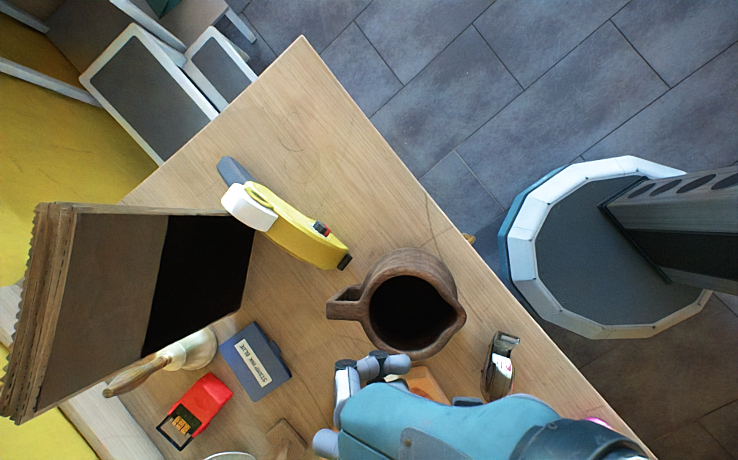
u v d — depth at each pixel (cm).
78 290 32.6
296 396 63.3
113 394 49.0
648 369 141.8
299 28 149.2
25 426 57.7
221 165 59.6
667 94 135.7
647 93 136.3
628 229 112.0
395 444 18.4
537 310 125.7
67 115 116.2
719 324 138.4
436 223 58.6
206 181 62.9
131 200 64.6
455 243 58.5
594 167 119.1
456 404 19.5
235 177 55.6
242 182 54.4
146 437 66.3
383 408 19.4
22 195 83.8
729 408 139.9
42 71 123.1
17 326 31.4
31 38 132.3
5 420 56.7
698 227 86.5
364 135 59.2
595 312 118.1
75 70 139.5
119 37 113.3
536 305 124.9
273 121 60.8
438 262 49.9
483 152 143.5
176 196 63.6
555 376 58.0
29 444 56.8
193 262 46.9
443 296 41.5
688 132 135.7
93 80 114.9
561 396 58.1
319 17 148.0
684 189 89.3
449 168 145.4
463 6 141.5
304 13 148.6
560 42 138.4
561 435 14.5
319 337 62.2
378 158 59.1
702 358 139.7
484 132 143.0
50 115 110.2
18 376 31.7
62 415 61.6
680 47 134.7
